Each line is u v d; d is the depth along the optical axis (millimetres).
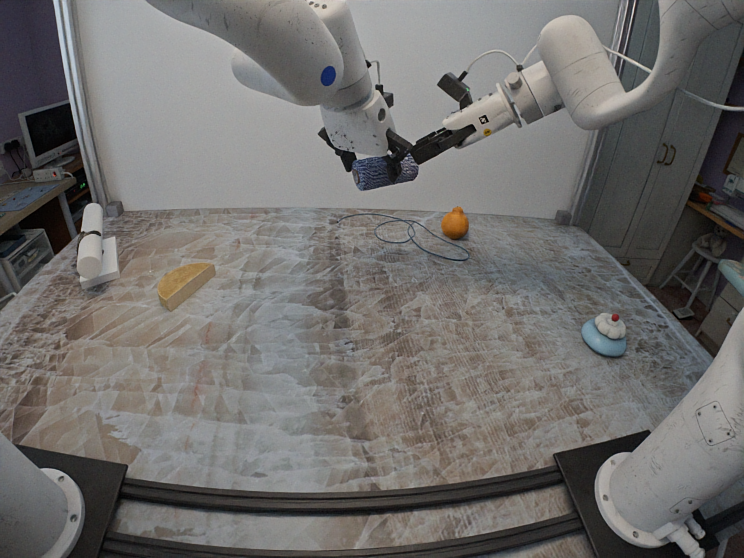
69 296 602
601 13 718
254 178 937
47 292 603
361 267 761
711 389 223
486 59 798
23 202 1185
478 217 1028
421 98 851
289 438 421
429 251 837
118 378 461
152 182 907
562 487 367
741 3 170
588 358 560
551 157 959
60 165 1630
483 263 809
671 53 232
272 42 258
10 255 1095
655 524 265
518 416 462
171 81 763
